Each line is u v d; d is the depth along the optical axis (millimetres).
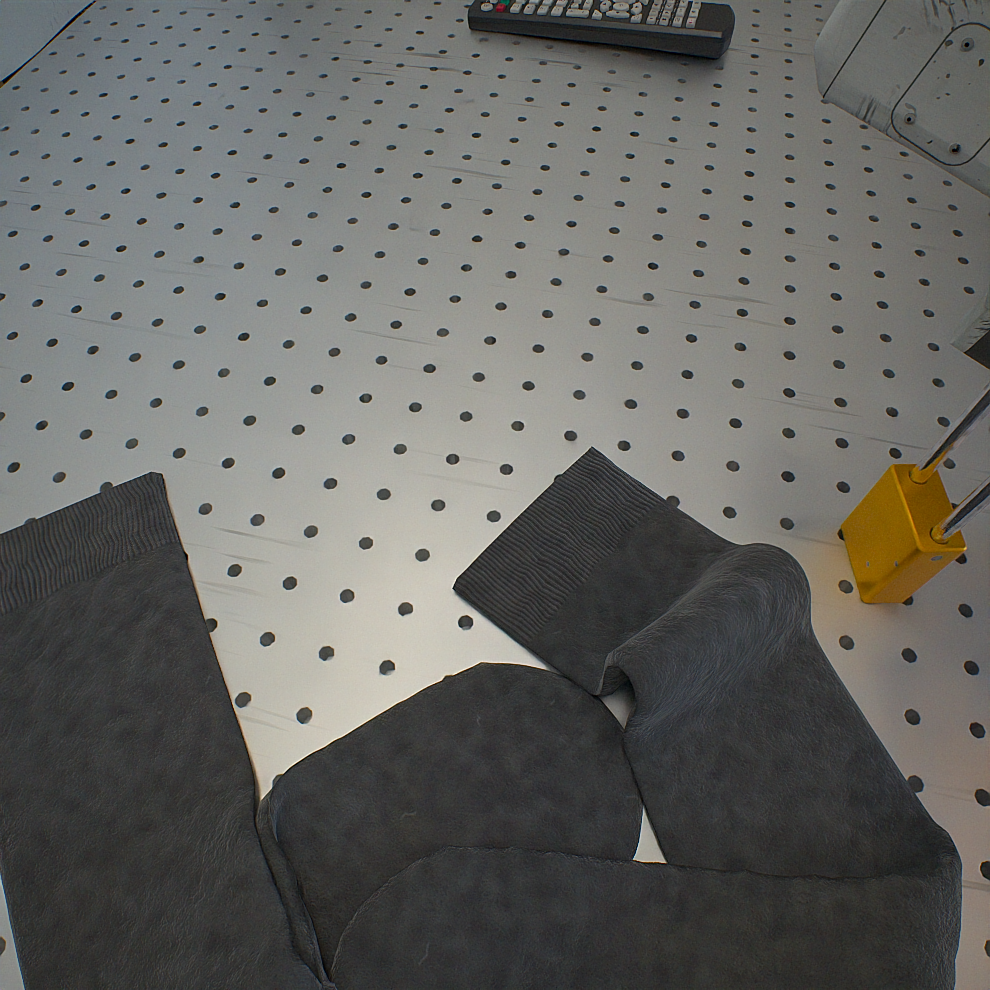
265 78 500
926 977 200
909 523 256
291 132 464
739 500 316
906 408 343
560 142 456
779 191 430
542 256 399
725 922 221
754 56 517
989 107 162
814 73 503
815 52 179
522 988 215
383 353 362
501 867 230
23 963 220
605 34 508
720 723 260
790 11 553
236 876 220
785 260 397
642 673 233
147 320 376
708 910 224
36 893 231
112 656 274
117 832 241
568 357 360
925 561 256
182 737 258
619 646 248
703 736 257
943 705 268
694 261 397
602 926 224
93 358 362
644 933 224
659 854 243
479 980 214
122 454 331
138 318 377
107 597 287
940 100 167
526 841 240
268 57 516
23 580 291
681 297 382
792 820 242
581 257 398
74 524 304
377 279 390
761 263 396
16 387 353
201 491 320
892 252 402
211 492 320
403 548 305
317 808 245
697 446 331
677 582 289
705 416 340
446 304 380
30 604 285
